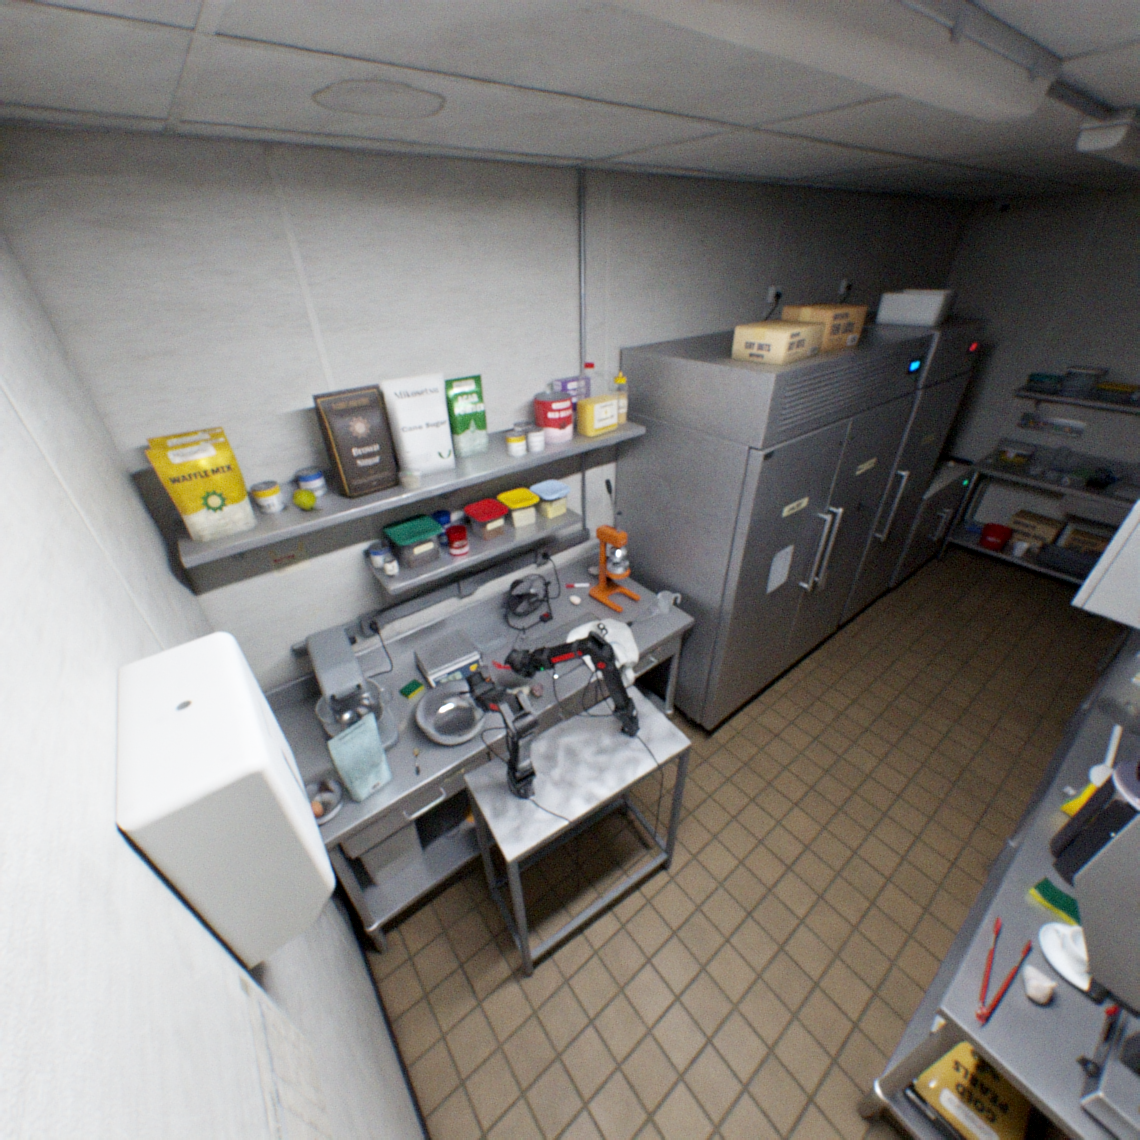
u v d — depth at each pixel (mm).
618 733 1860
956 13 631
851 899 2168
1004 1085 1413
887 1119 1623
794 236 2755
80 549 714
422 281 1685
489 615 2475
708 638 2501
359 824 1591
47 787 394
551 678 2100
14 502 561
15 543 520
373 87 909
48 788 395
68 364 1200
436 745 1827
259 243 1387
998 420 4211
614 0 441
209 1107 428
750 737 2894
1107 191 3342
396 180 1522
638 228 2120
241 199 1328
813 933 2066
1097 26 730
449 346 1832
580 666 2157
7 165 1080
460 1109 1662
